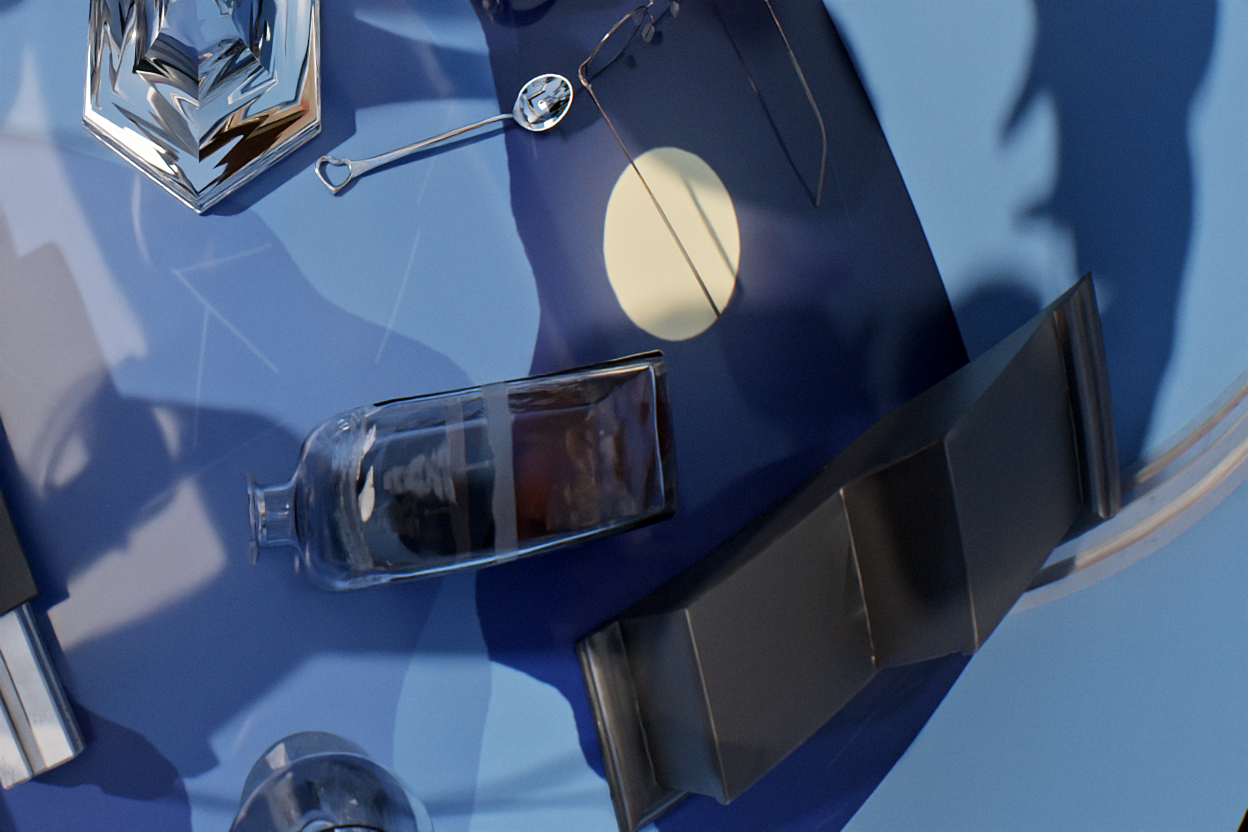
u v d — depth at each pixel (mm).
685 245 558
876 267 541
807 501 433
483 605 505
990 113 454
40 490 539
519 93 590
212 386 553
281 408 547
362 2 617
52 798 484
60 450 545
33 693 467
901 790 394
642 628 444
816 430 514
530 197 575
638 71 594
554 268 561
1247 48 196
